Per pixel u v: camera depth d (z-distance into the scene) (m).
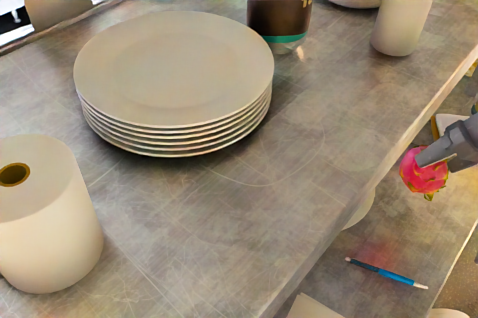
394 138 0.377
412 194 0.872
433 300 0.718
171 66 0.381
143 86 0.361
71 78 0.425
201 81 0.367
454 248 0.787
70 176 0.239
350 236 0.801
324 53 0.465
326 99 0.412
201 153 0.344
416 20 0.434
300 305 0.660
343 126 0.387
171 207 0.322
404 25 0.437
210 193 0.331
